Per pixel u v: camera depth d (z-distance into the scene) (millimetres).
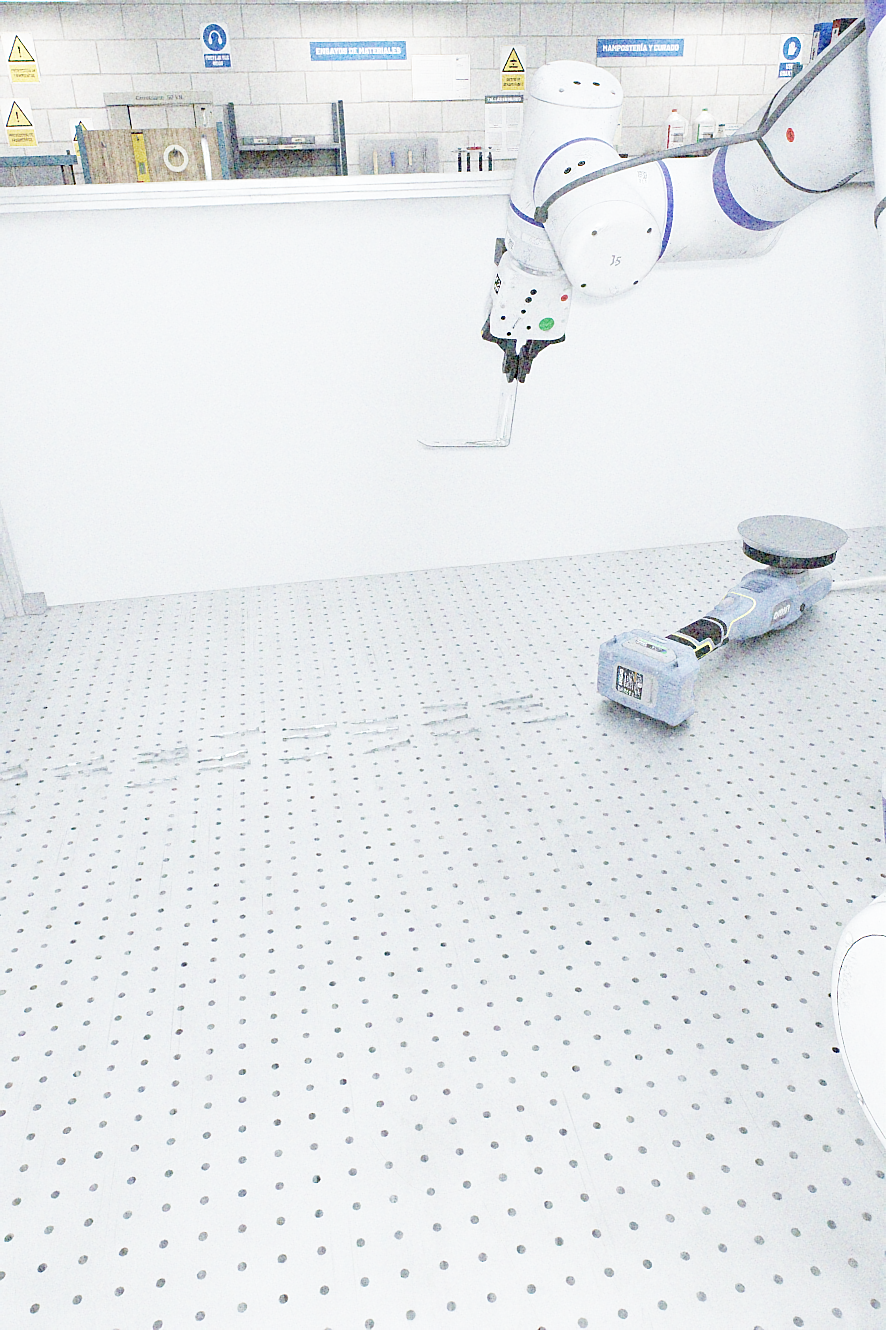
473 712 1207
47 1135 698
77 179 6853
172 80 6703
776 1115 696
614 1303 586
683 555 1651
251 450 1476
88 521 1480
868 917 513
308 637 1408
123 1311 590
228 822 1021
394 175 1311
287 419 1464
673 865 941
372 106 7036
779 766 1085
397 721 1193
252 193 1294
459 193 1336
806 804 1022
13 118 6605
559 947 853
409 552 1603
